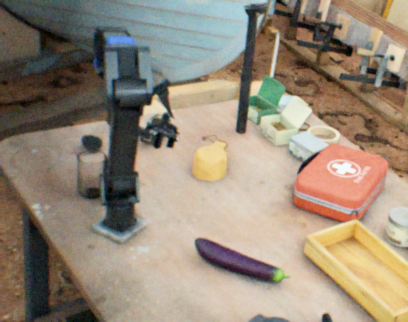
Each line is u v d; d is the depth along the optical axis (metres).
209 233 1.757
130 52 1.500
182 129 2.179
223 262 1.629
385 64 3.346
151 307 1.511
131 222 1.699
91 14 3.170
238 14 2.950
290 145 2.146
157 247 1.681
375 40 3.448
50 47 3.684
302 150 2.110
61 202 1.773
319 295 1.625
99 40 1.661
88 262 1.601
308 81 4.548
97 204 1.788
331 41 3.798
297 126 2.207
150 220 1.765
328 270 1.681
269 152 2.144
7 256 2.726
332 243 1.783
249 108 2.289
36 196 1.778
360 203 1.861
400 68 3.351
